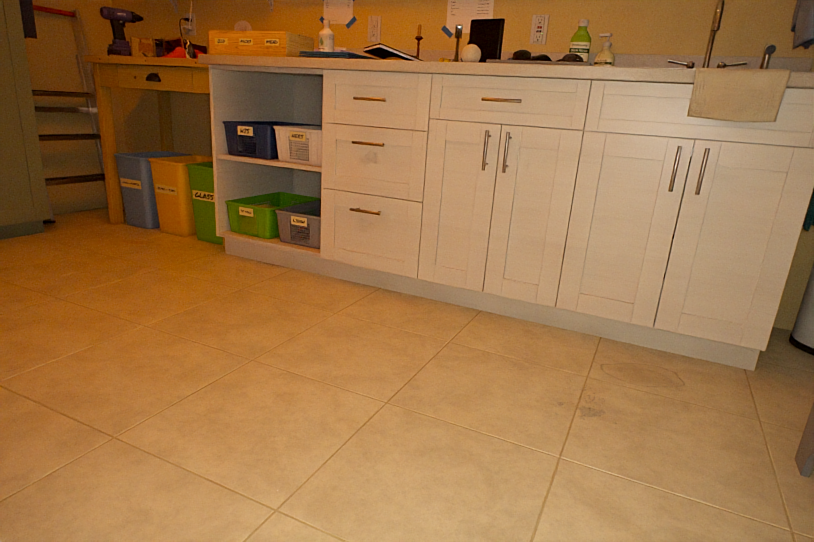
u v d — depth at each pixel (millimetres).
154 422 1272
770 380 1695
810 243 2038
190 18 2837
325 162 2180
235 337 1744
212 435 1238
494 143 1861
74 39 3112
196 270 2372
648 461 1250
